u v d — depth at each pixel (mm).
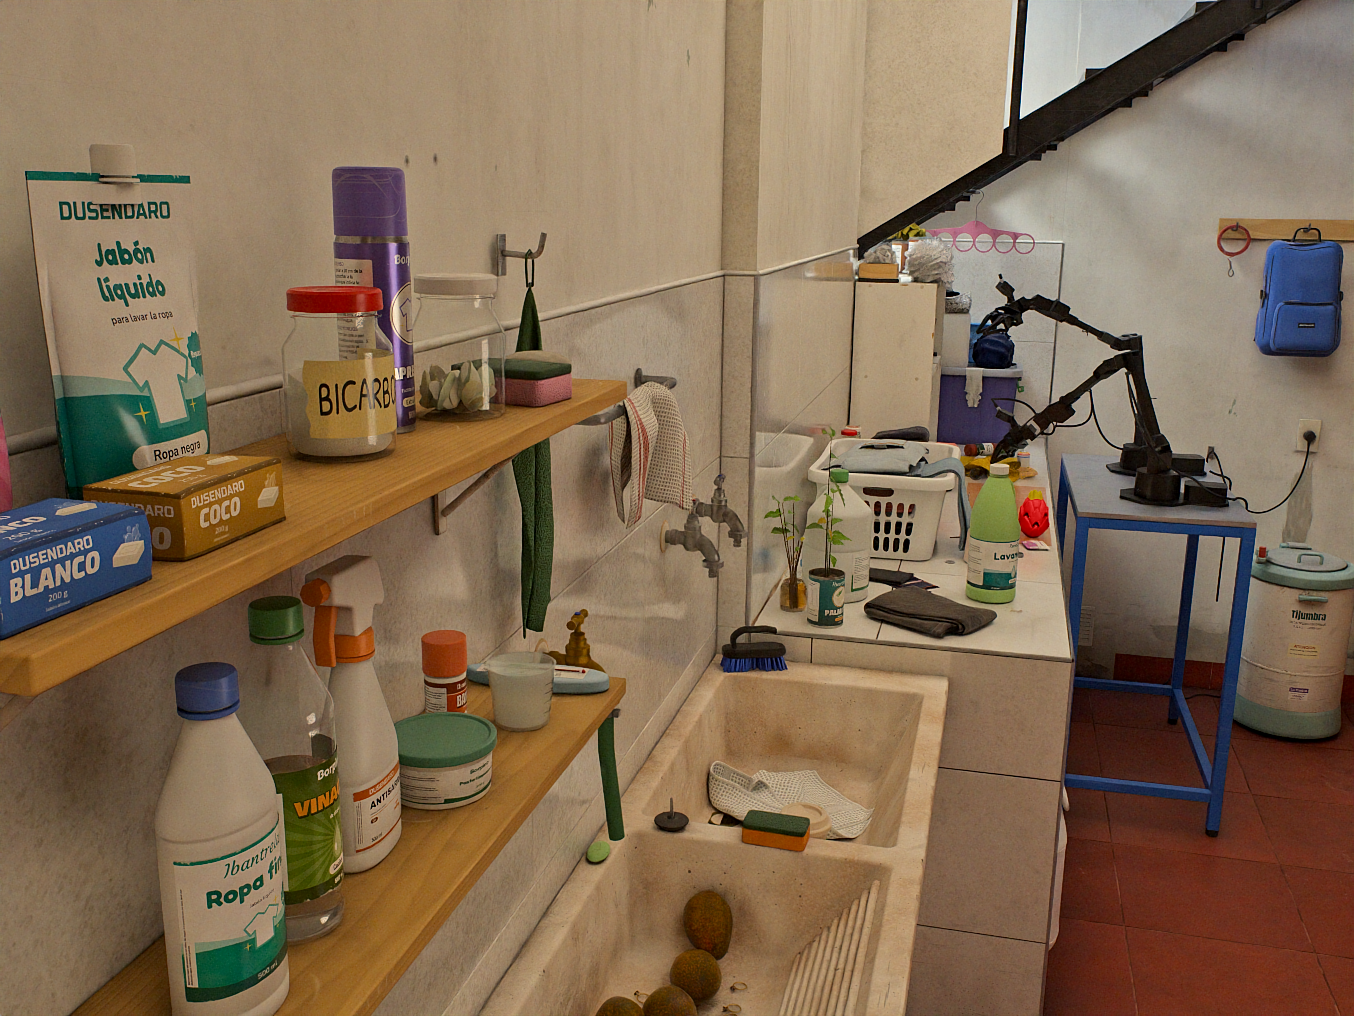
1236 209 4462
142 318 738
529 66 1444
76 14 751
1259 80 4353
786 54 2607
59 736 773
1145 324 4623
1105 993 2984
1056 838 2571
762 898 1884
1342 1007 2943
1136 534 4801
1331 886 3466
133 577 596
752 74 2381
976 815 2602
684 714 2346
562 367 1144
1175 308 4585
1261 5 3602
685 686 2410
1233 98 4385
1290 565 4327
